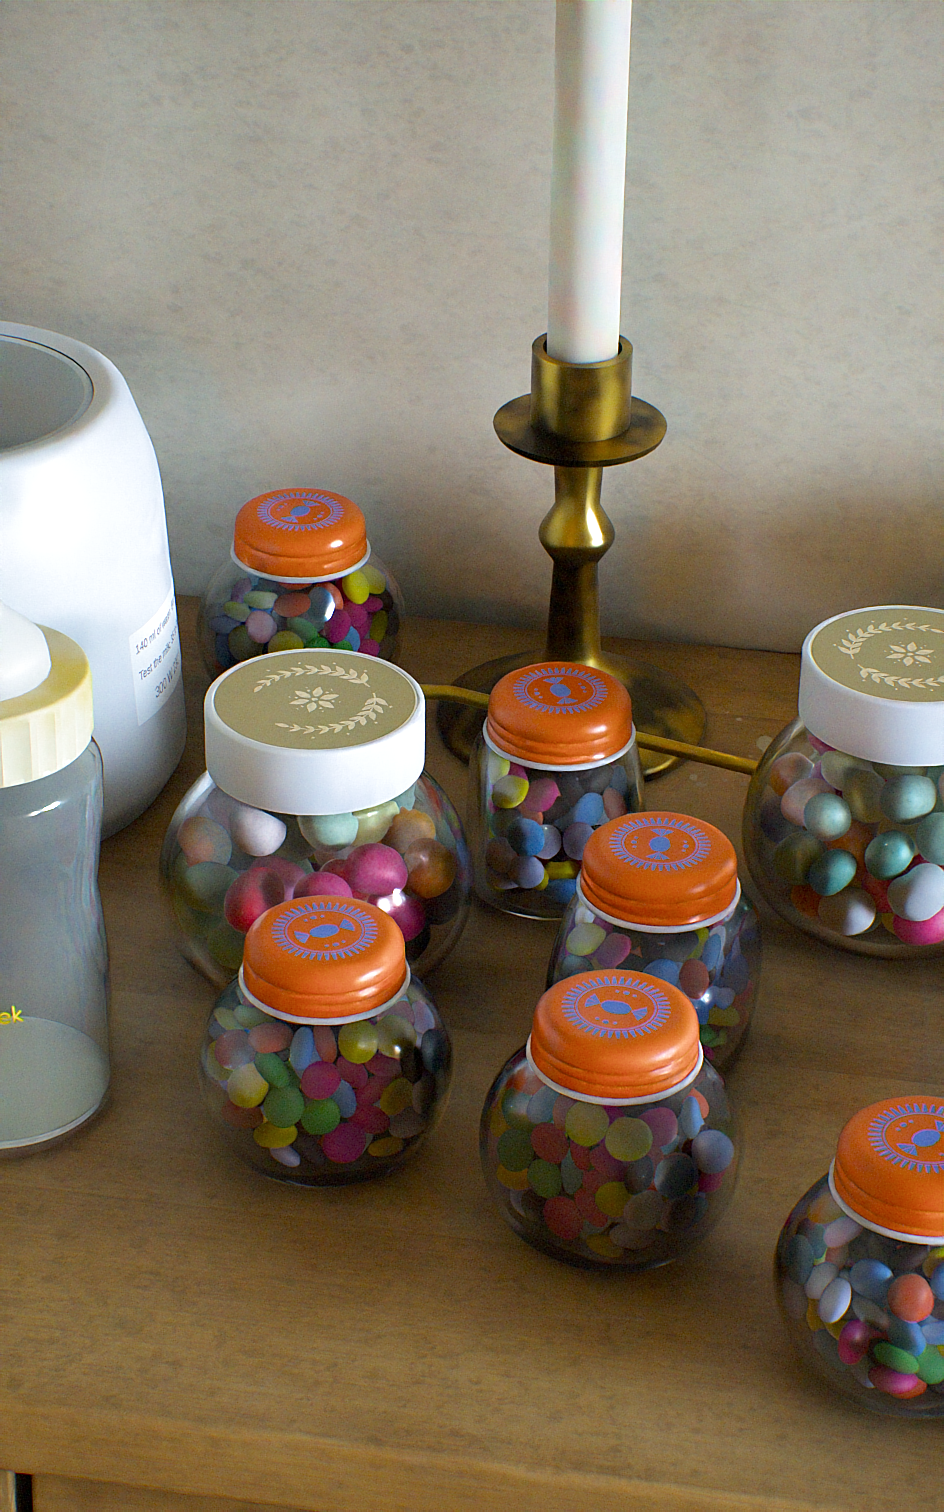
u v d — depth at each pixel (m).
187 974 1.042
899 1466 0.865
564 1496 0.863
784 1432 0.875
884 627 1.045
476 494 1.217
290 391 1.210
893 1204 0.855
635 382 1.187
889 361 1.168
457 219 1.171
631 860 0.976
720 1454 0.867
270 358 1.206
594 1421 0.877
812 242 1.153
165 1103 0.987
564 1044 0.903
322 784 0.982
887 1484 0.860
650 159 1.149
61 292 1.208
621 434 1.111
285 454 1.222
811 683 1.024
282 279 1.191
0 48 1.170
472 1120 0.982
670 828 0.991
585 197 1.073
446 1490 0.868
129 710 1.089
